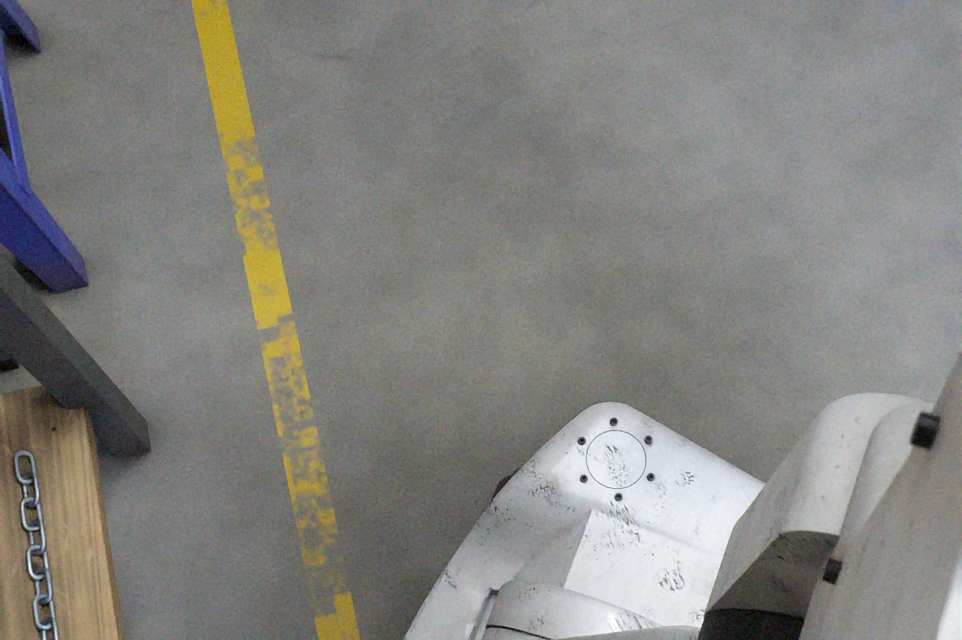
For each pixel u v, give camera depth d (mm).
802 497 361
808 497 359
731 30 1573
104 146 1515
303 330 1444
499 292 1461
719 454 1403
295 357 1433
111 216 1486
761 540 405
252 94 1539
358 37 1565
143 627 1338
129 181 1500
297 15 1574
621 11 1580
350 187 1501
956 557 150
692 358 1438
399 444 1403
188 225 1483
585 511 1001
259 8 1576
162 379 1424
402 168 1509
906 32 1574
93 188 1497
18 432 1213
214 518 1375
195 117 1528
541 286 1463
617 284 1465
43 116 1526
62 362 1111
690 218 1492
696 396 1423
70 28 1565
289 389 1422
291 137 1521
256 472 1391
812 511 354
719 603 481
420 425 1410
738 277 1469
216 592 1350
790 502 368
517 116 1533
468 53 1559
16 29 1552
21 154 1330
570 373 1431
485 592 1033
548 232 1485
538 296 1460
